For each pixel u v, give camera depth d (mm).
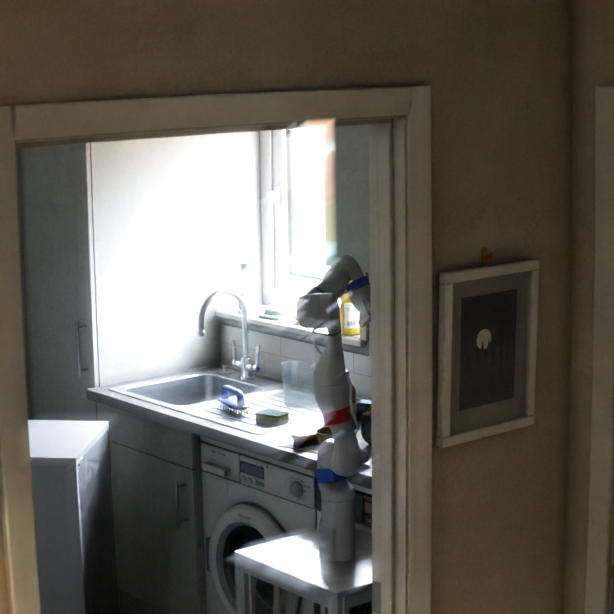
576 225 3271
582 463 3341
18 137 2382
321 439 4549
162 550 5316
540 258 3226
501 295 3136
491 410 3171
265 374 5672
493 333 3138
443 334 3032
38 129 2401
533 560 3341
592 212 3231
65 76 2432
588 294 3269
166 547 5293
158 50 2541
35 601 2507
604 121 3152
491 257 3108
